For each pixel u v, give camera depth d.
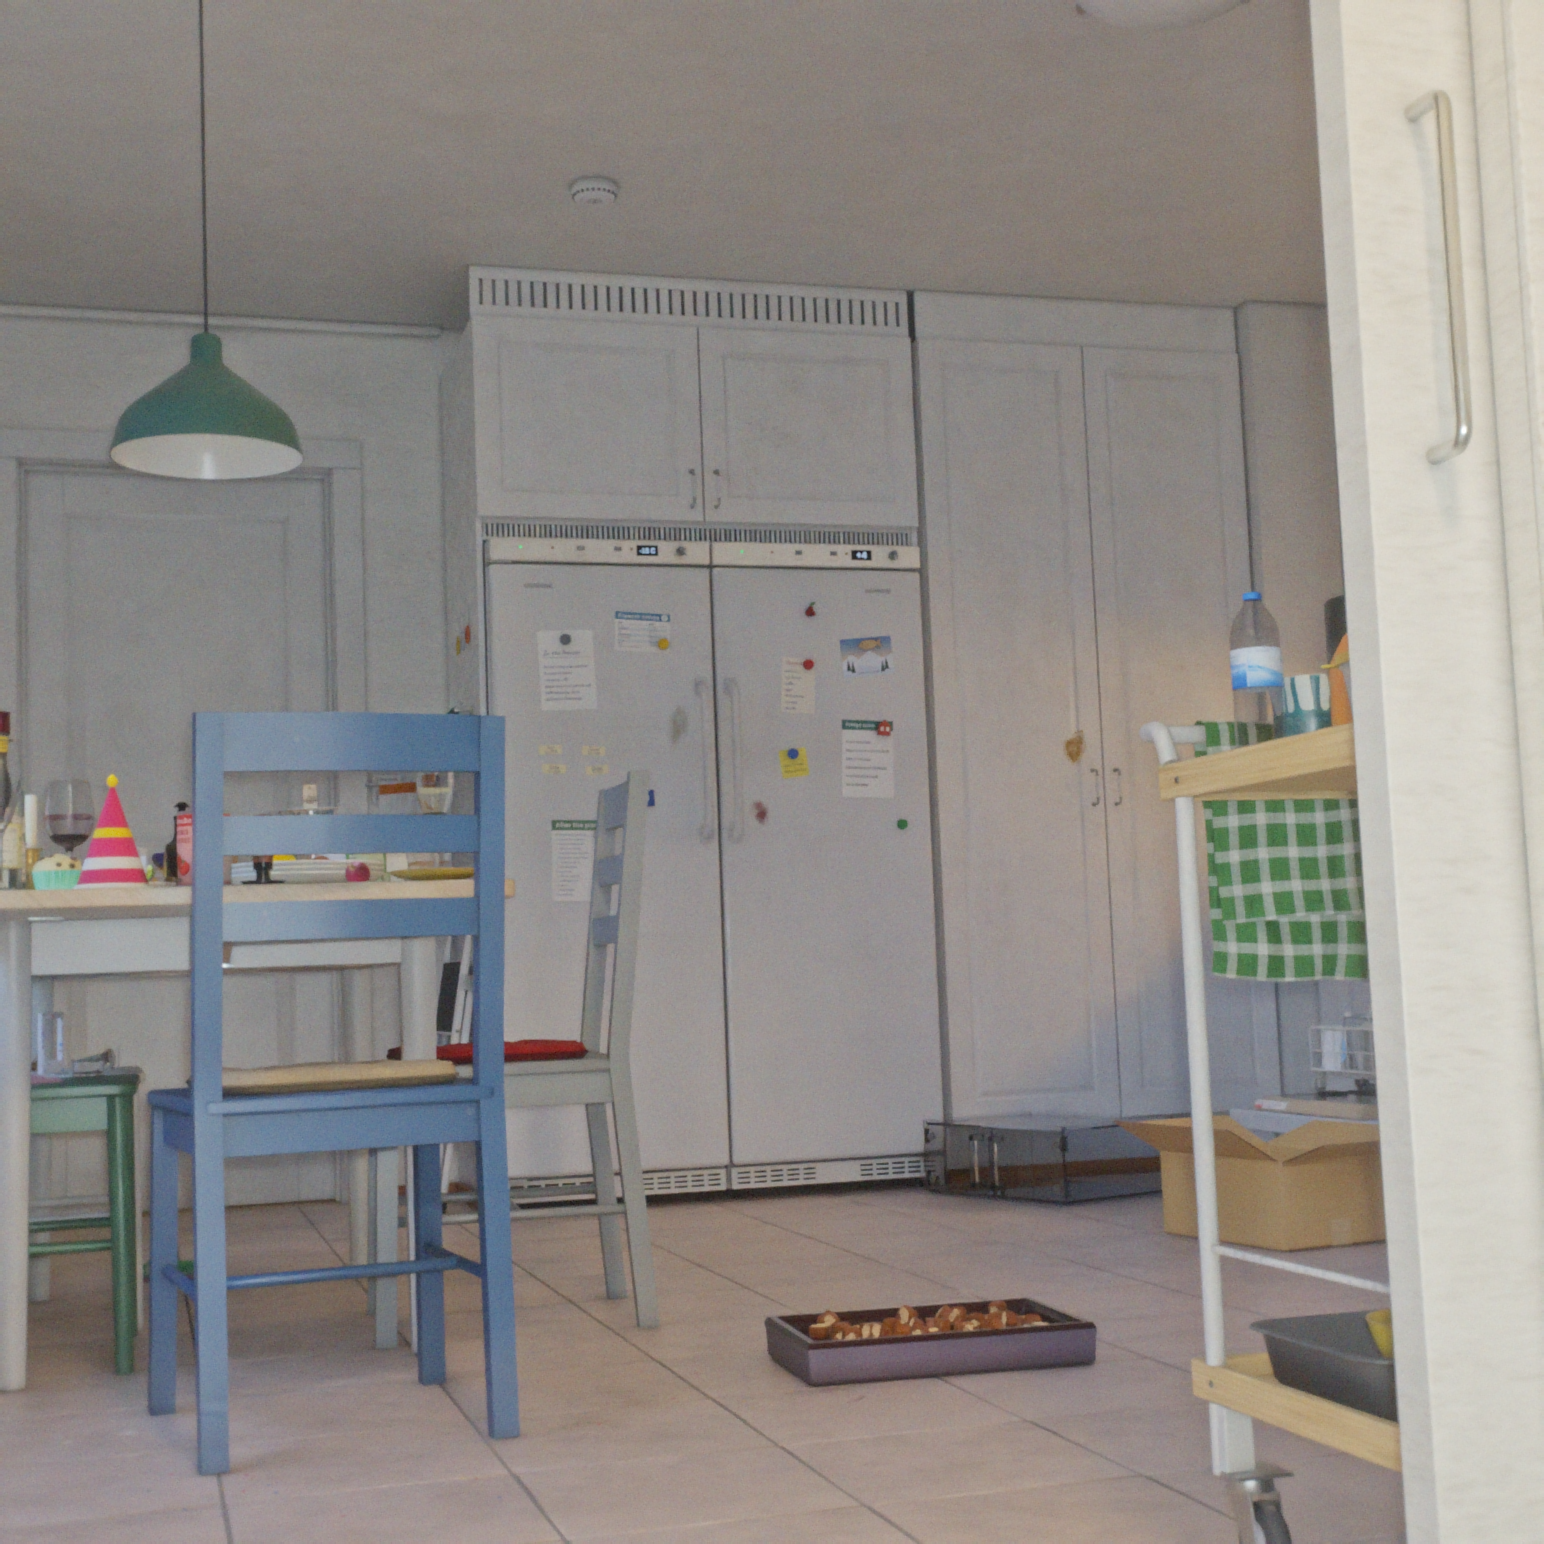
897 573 5.973
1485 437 1.490
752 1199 5.733
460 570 5.997
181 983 6.029
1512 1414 1.418
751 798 5.786
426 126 4.859
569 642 5.672
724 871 5.747
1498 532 1.485
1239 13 4.438
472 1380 3.257
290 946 3.496
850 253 5.817
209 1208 2.745
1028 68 4.667
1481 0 1.502
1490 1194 1.430
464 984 5.725
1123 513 6.248
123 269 5.740
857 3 4.324
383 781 6.112
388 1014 6.103
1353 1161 4.433
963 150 5.117
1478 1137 1.432
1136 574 6.239
